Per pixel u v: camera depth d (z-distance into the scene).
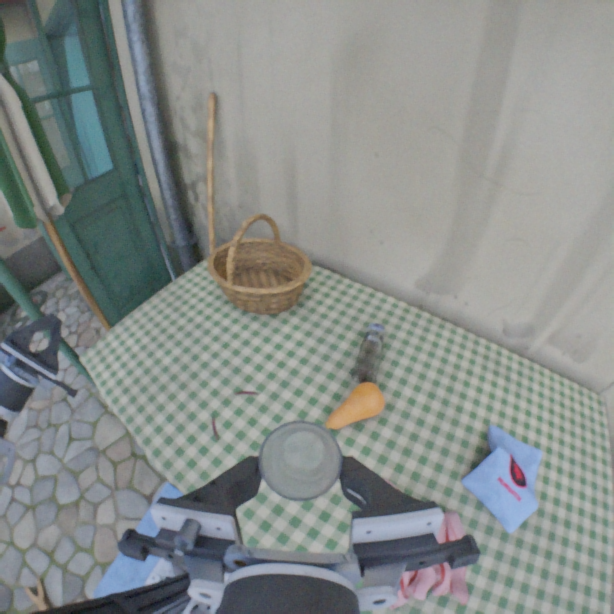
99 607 0.182
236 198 0.946
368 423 0.497
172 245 1.231
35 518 0.717
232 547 0.080
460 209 0.538
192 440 0.463
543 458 0.396
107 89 0.862
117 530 0.779
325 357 0.613
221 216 1.063
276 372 0.584
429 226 0.611
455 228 0.572
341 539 0.342
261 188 0.849
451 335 0.653
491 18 0.262
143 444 0.445
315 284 0.795
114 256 1.293
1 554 0.552
